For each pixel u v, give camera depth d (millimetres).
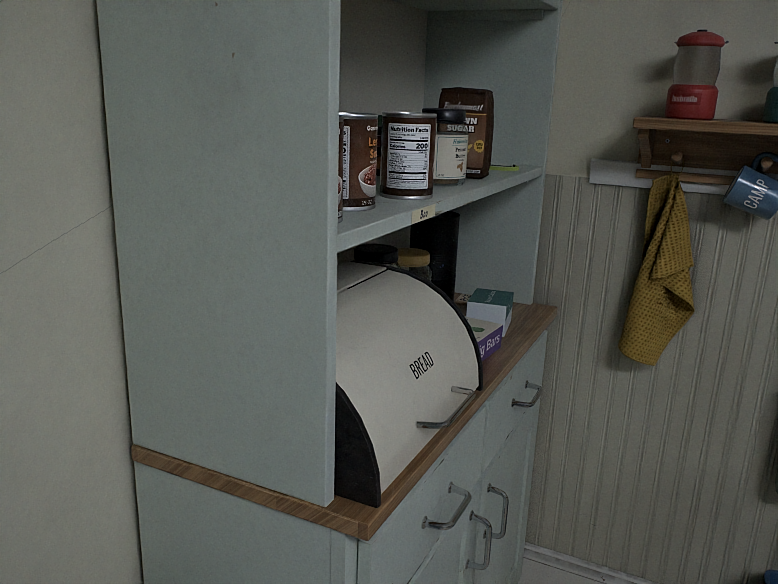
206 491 821
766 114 1161
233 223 704
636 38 1315
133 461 892
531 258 1463
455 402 956
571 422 1567
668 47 1295
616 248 1428
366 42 1220
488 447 1170
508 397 1245
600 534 1604
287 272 689
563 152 1428
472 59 1414
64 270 750
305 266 677
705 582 1521
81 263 769
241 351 742
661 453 1493
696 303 1385
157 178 734
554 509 1641
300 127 641
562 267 1488
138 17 692
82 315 782
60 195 731
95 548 856
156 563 898
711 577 1512
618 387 1499
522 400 1358
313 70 620
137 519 916
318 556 766
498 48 1386
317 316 686
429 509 929
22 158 684
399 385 825
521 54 1369
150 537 890
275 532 787
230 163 687
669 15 1282
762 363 1359
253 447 769
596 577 1620
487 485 1206
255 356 735
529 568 1695
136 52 704
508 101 1403
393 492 778
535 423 1519
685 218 1317
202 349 767
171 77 693
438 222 1354
